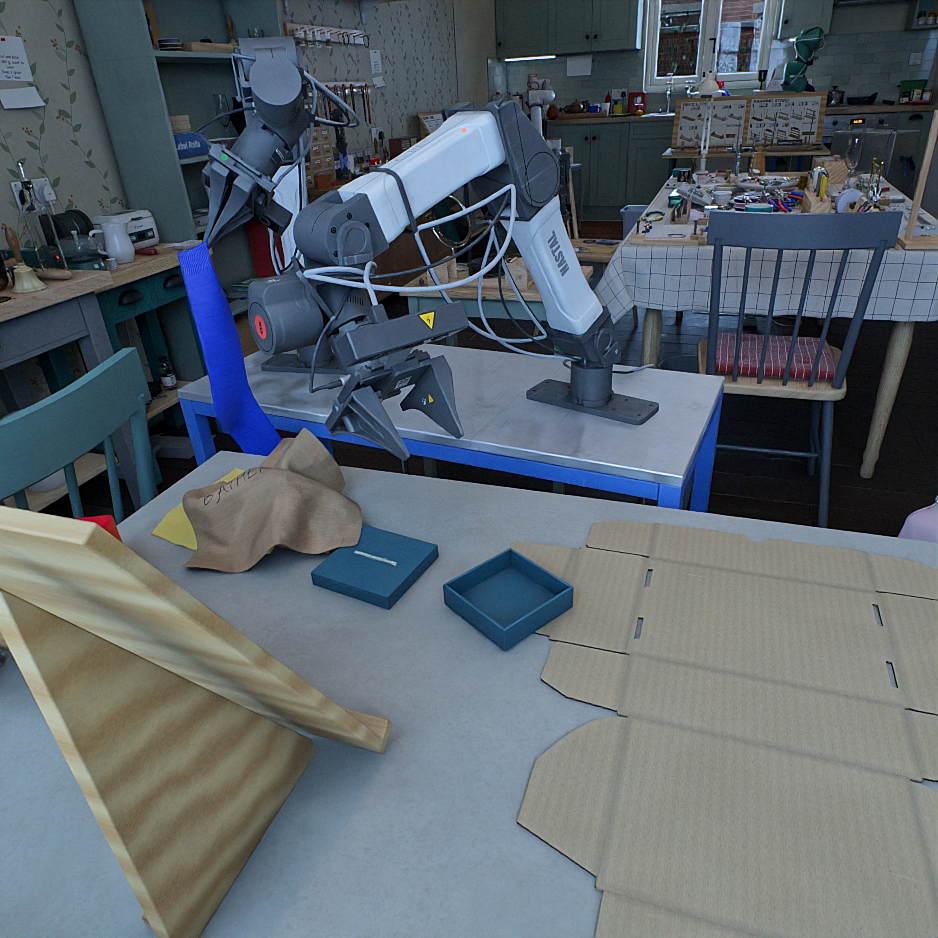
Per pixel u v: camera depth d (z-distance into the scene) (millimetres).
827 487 1922
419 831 466
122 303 2248
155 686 354
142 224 2486
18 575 314
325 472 820
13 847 471
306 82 854
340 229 651
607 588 675
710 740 514
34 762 532
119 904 433
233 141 3214
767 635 607
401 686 581
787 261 1963
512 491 852
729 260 2013
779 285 1996
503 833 462
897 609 627
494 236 872
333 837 465
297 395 1155
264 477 746
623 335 3685
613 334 974
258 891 436
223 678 409
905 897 409
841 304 1976
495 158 747
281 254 3357
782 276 1984
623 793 480
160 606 287
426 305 2029
